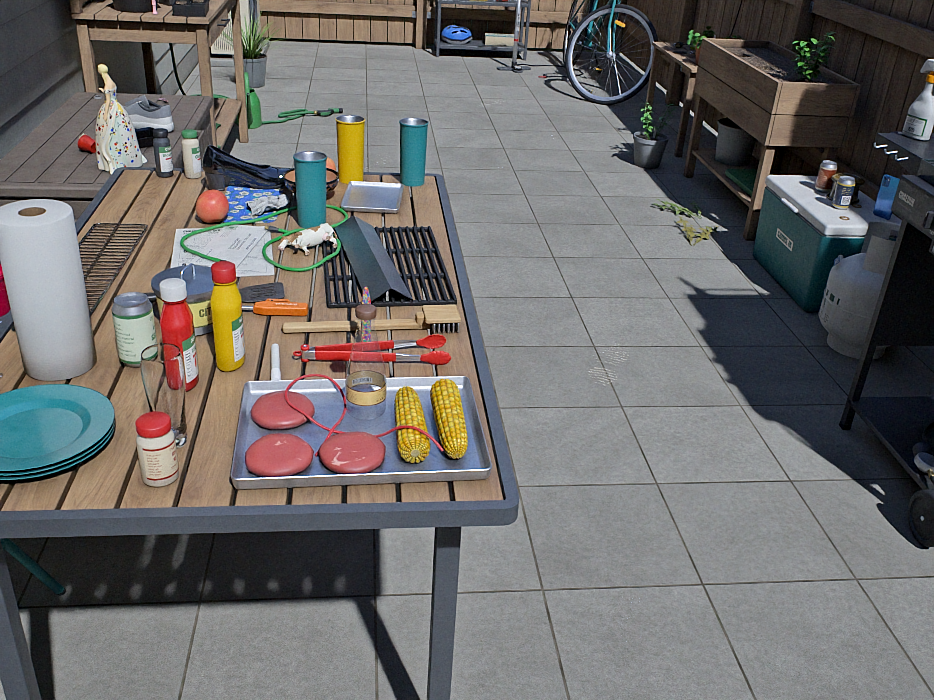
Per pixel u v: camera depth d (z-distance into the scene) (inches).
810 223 139.57
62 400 55.97
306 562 86.64
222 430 56.08
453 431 54.44
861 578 89.13
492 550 89.62
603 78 281.70
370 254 77.04
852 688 77.07
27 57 131.59
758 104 160.02
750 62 173.33
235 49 192.18
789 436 110.62
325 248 80.43
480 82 267.30
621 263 154.60
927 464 96.55
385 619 80.87
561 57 306.74
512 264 151.58
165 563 85.44
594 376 120.63
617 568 88.38
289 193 93.77
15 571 83.42
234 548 87.76
